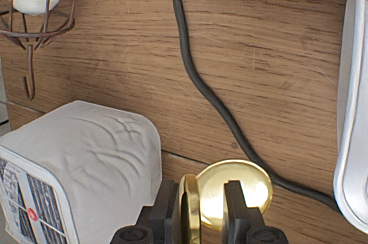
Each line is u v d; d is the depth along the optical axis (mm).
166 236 107
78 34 315
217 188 180
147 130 296
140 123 297
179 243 143
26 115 420
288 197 258
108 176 253
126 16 277
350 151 109
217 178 177
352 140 108
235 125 254
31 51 300
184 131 288
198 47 253
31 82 309
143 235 103
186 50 253
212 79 256
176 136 295
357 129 105
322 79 212
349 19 109
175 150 301
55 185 221
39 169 226
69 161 237
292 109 231
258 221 118
